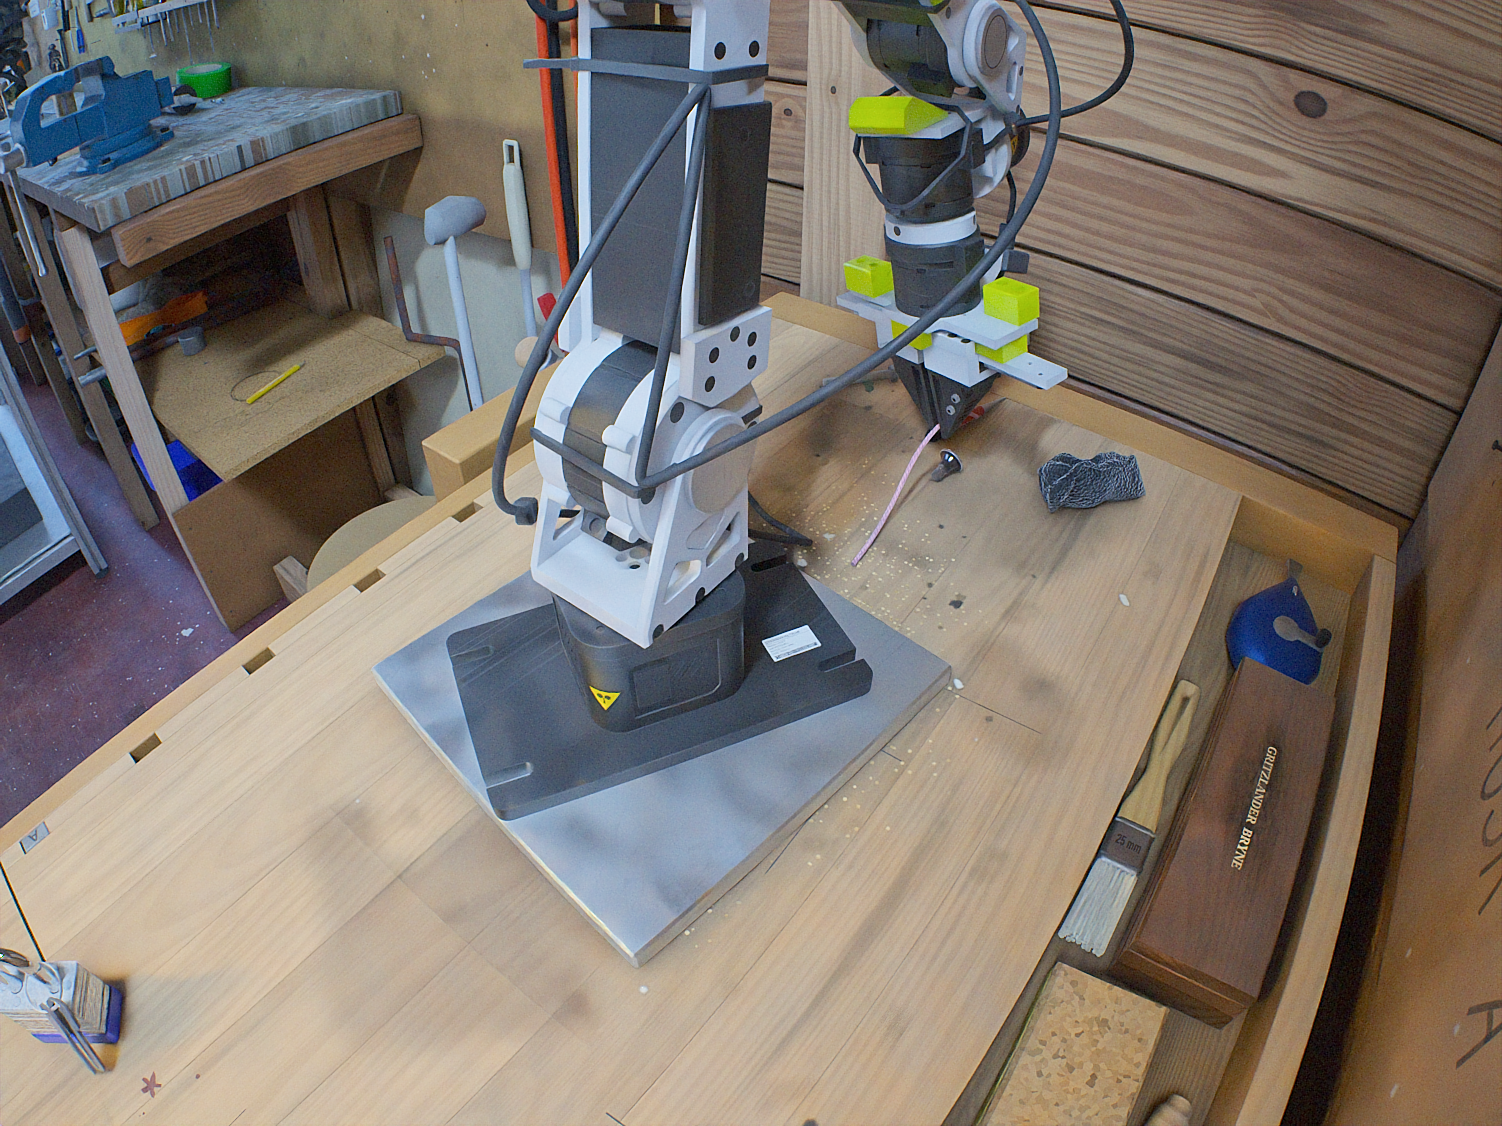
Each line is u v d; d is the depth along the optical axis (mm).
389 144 1086
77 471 2030
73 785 406
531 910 381
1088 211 769
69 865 365
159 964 333
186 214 879
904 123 439
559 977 356
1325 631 523
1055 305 846
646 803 410
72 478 2004
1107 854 432
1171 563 572
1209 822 414
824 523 600
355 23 1079
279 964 345
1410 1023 273
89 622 1586
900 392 734
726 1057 330
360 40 1093
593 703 421
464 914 376
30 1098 263
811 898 390
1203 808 421
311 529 1675
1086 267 813
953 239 505
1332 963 431
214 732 447
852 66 728
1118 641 516
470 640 475
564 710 440
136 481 1759
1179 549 583
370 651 502
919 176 481
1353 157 582
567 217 1025
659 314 339
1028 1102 327
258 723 455
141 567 1729
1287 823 409
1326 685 541
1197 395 799
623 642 390
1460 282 573
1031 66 718
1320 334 686
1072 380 885
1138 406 852
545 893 388
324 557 1534
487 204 1125
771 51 868
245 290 1653
